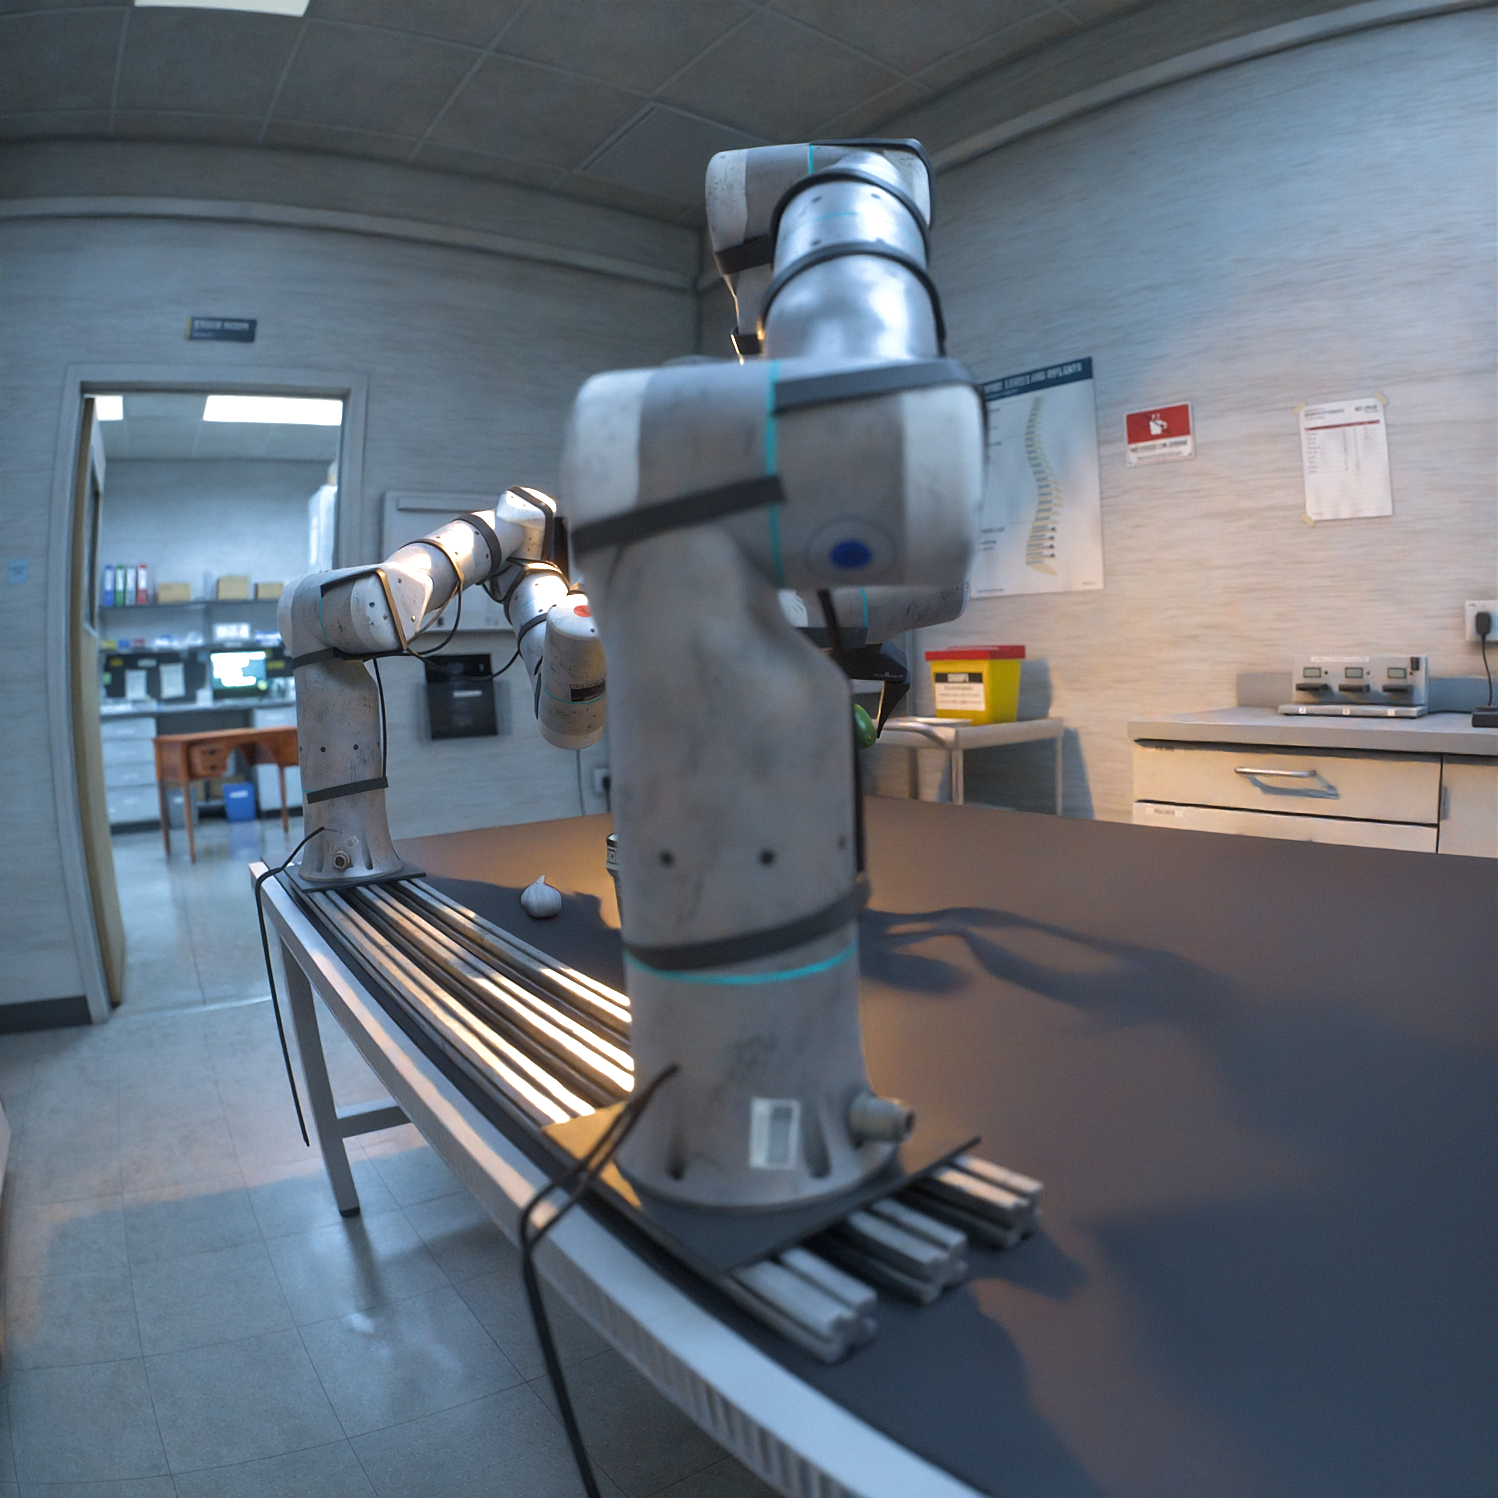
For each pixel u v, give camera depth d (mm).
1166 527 2266
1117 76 2173
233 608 6443
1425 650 1811
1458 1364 278
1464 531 1717
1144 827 1624
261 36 1711
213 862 4597
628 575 419
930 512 420
